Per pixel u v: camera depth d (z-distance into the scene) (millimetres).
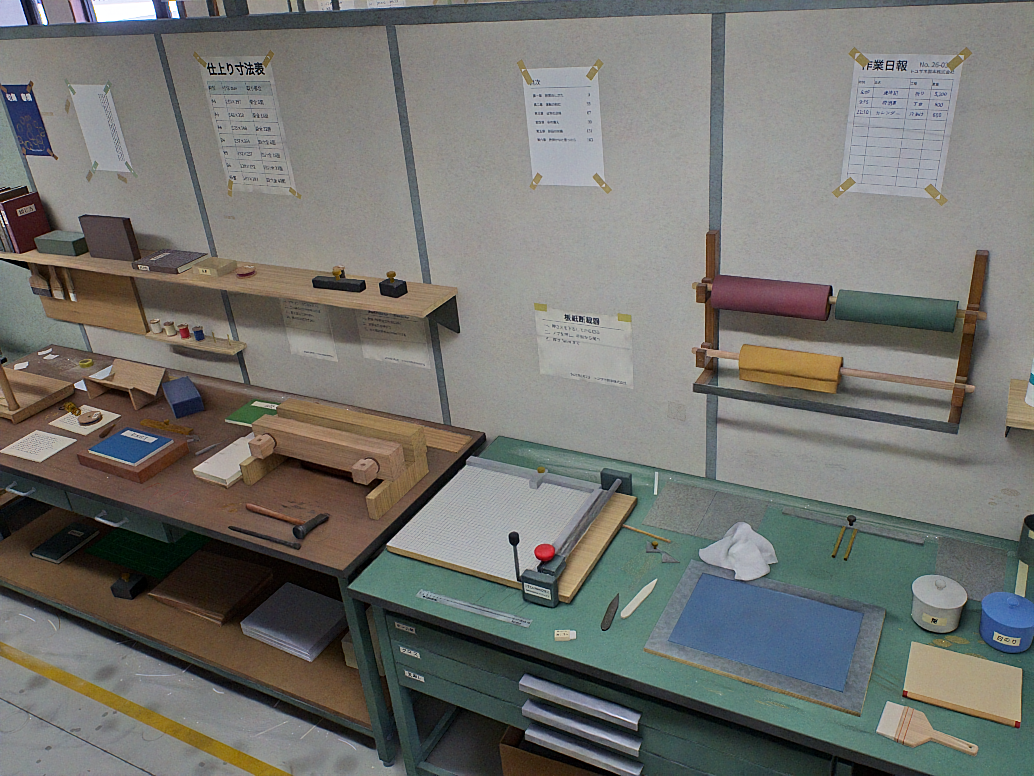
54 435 3110
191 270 3026
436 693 2349
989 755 1669
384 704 2651
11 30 3094
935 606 1908
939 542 2215
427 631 2244
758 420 2395
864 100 1915
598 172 2285
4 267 3784
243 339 3256
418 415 3003
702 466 2549
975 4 1746
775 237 2146
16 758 2900
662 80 2104
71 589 3401
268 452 2681
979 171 1875
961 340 2049
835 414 2135
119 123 3049
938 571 2119
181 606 3219
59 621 3484
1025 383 2007
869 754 1692
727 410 2426
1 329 4024
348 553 2379
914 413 2181
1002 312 1980
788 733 1762
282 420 2725
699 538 2311
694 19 2008
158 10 6613
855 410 2107
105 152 3146
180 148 2964
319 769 2761
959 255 1968
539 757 2499
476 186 2482
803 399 2304
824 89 1946
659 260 2319
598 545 2273
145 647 3314
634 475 2594
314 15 2480
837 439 2310
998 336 2007
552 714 2123
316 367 3136
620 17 2084
